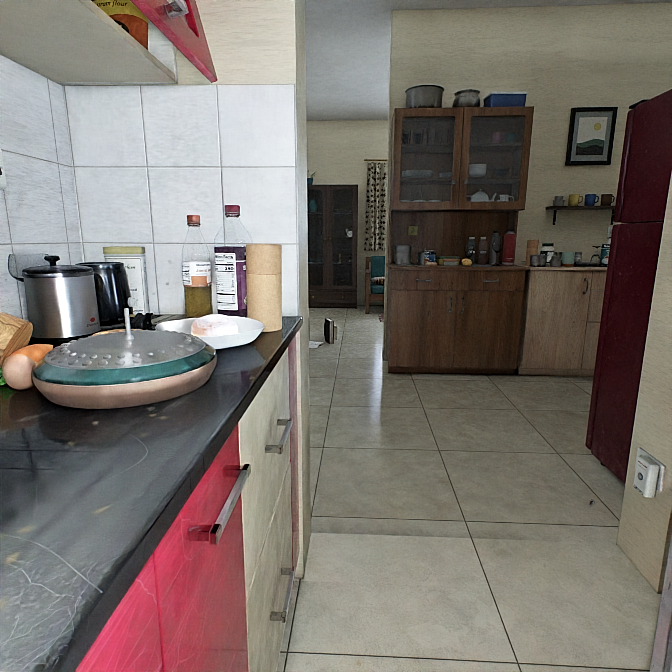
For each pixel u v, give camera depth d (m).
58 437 0.511
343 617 1.330
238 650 0.708
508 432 2.586
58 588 0.293
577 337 3.509
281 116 1.188
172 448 0.484
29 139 1.083
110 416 0.570
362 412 2.870
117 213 1.259
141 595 0.385
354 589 1.434
